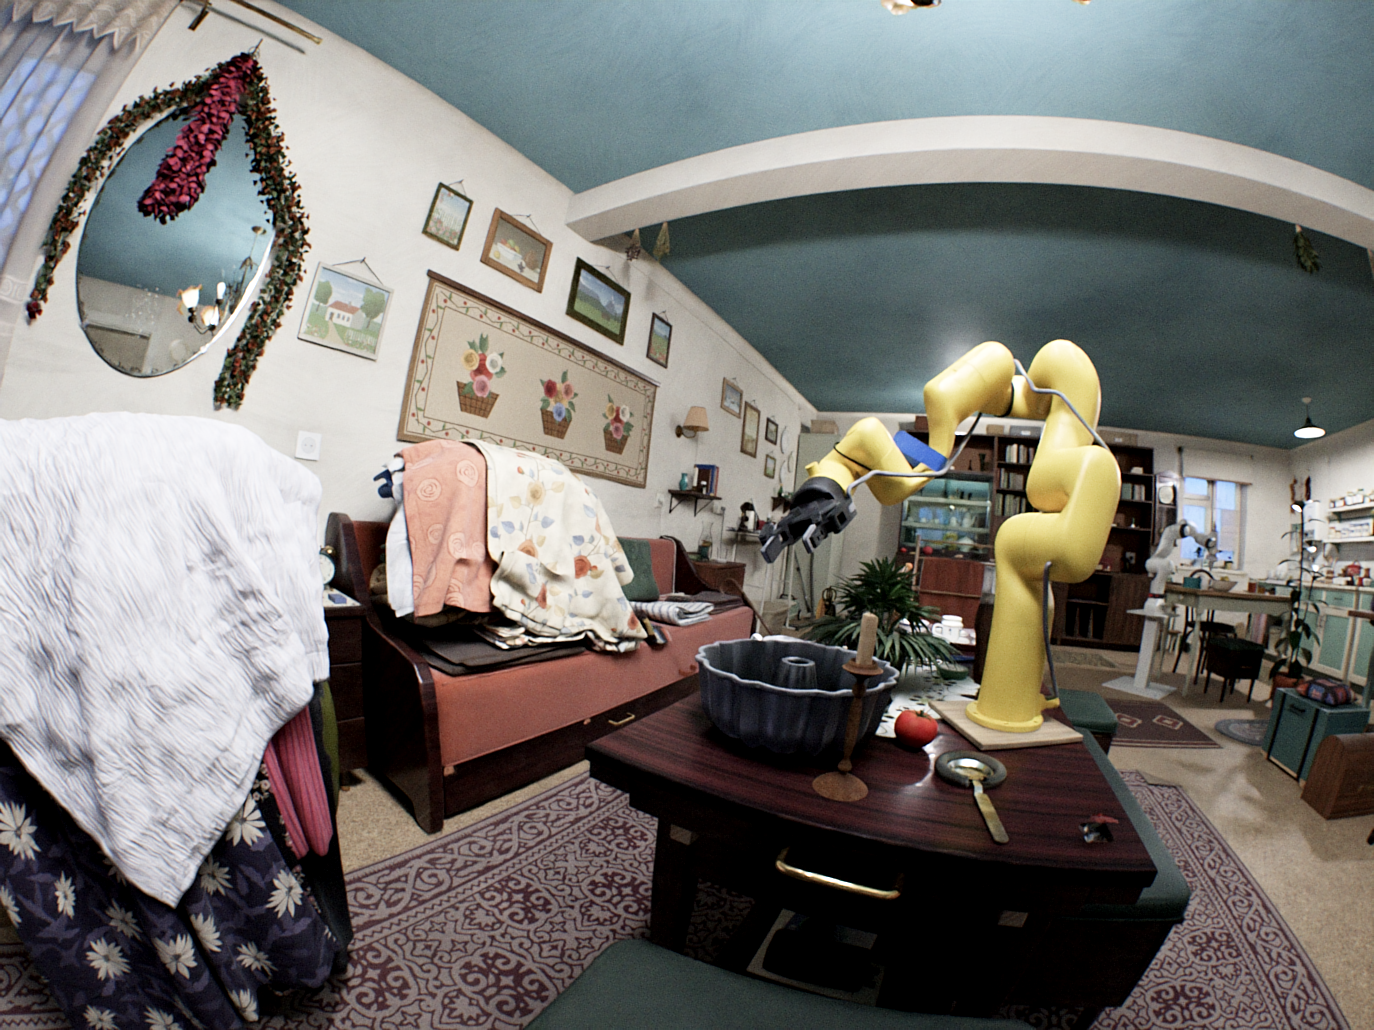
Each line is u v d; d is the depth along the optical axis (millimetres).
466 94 1318
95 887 155
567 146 1691
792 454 5242
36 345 409
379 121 1169
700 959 721
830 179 1579
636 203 1886
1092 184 1157
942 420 708
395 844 893
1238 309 1546
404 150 1295
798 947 561
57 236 362
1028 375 705
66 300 463
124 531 269
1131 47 633
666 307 2915
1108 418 3989
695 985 332
